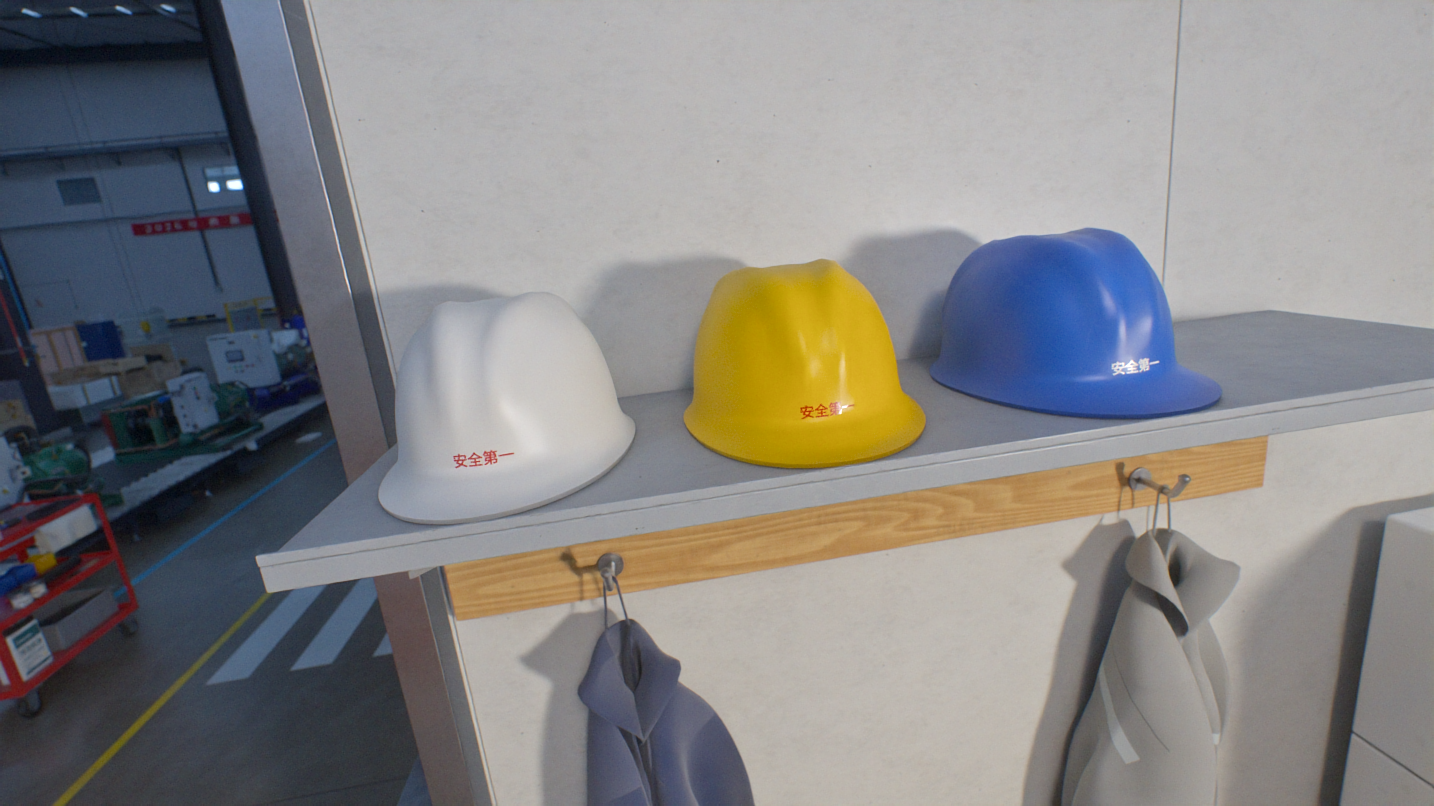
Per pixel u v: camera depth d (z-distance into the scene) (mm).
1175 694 821
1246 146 800
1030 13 728
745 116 712
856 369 526
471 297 717
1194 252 823
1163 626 829
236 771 2612
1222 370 618
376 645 3365
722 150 717
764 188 733
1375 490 951
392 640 795
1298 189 823
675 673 734
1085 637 942
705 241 738
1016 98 748
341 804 2397
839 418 523
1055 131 763
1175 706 821
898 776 954
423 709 822
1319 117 804
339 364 712
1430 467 955
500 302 554
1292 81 788
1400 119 819
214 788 2537
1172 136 785
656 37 682
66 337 10792
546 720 853
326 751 2667
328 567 428
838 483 465
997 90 743
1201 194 806
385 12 644
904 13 710
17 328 8583
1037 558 899
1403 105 815
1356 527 963
